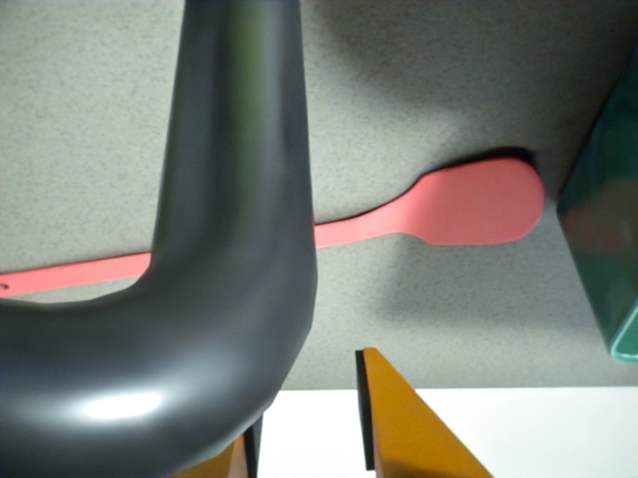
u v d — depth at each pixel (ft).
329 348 1.406
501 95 1.124
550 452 1.435
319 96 1.102
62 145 1.118
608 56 1.100
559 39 1.078
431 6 1.036
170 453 0.385
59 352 0.367
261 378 0.414
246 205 0.454
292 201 0.472
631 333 1.126
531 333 1.423
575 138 1.178
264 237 0.443
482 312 1.381
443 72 1.095
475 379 1.486
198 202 0.459
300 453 1.392
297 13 0.612
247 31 0.558
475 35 1.065
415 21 1.047
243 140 0.488
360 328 1.382
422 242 1.276
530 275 1.337
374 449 0.674
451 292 1.347
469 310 1.376
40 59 1.038
